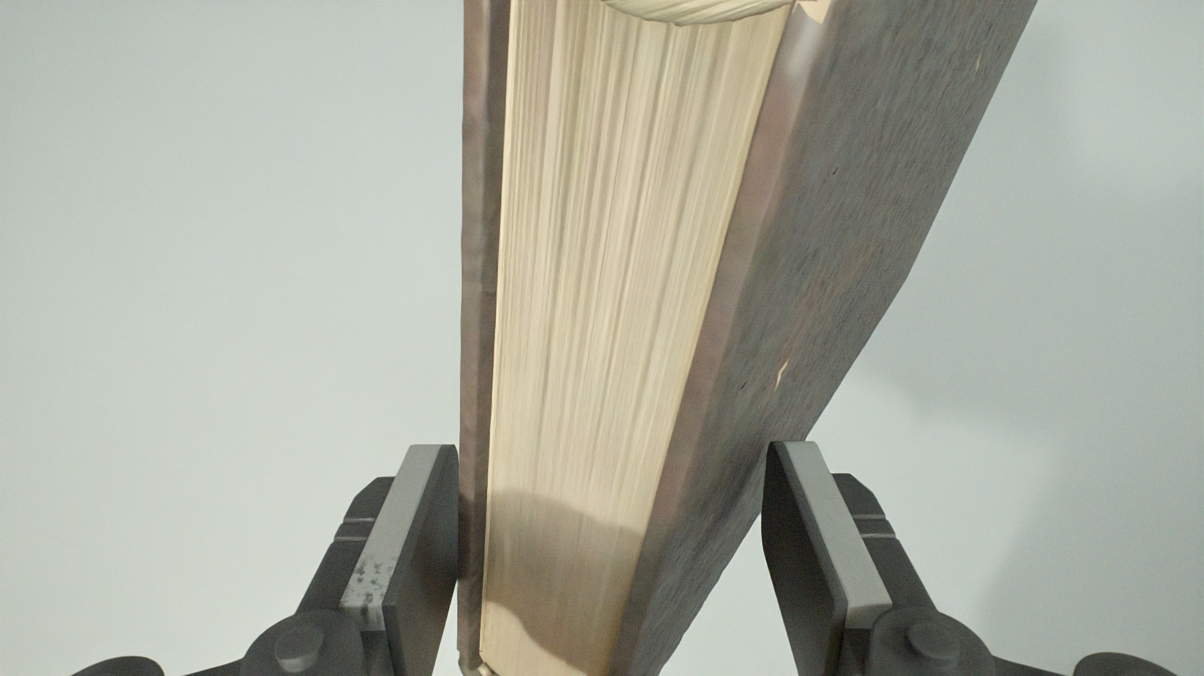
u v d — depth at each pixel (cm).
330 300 33.9
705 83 5.9
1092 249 33.5
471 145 7.2
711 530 10.9
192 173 34.5
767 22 5.4
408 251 34.0
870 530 10.2
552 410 9.0
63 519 33.2
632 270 7.2
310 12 35.1
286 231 34.2
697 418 7.2
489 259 8.1
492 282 8.3
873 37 6.1
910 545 32.5
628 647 10.0
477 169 7.3
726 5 6.5
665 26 5.9
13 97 34.9
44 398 33.7
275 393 33.5
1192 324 33.2
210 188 34.4
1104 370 33.1
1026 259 33.5
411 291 33.8
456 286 33.8
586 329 8.0
